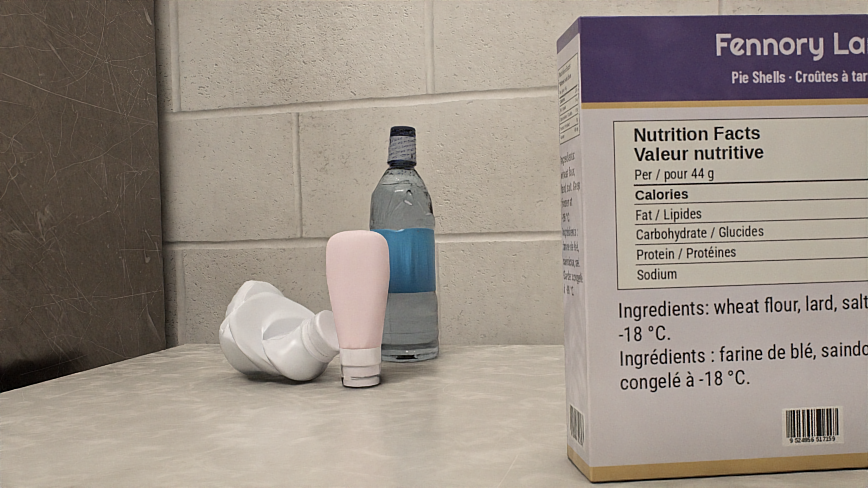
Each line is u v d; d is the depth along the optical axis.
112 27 1.059
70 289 0.964
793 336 0.420
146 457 0.491
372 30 1.138
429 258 0.847
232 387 0.721
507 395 0.649
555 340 1.091
